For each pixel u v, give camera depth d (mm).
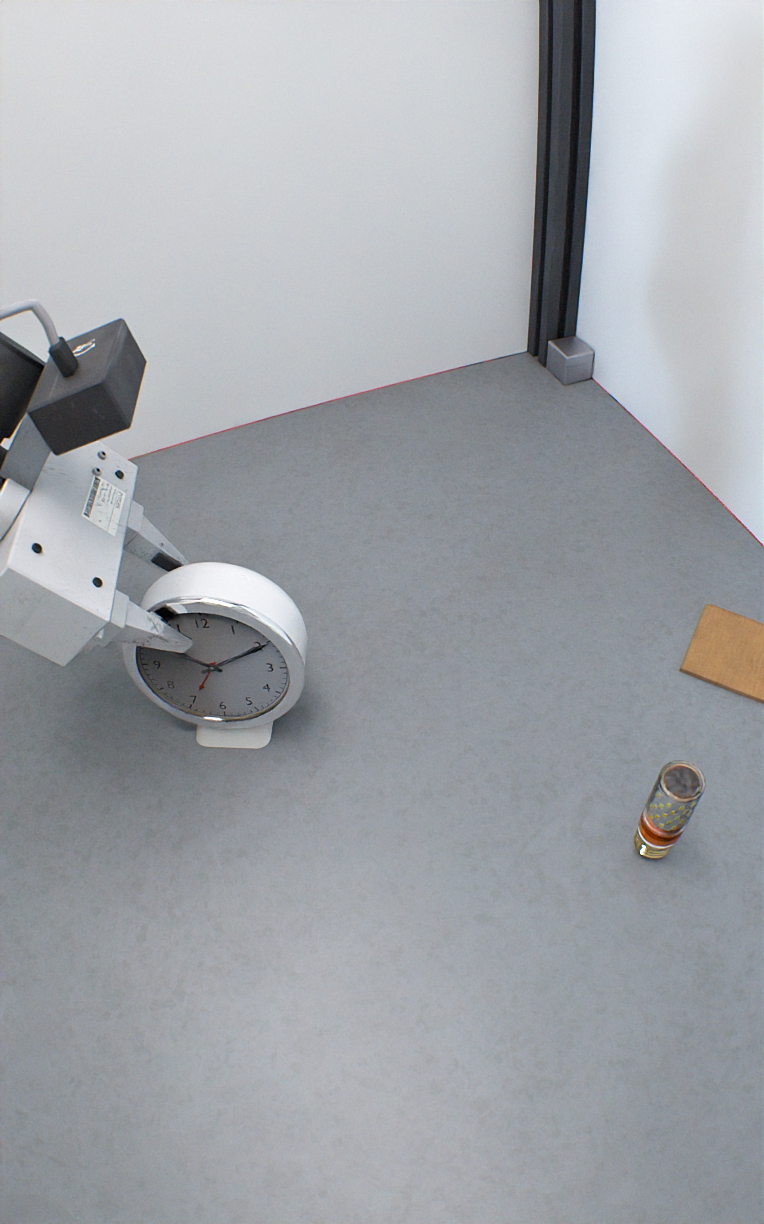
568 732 591
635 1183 370
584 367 883
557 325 881
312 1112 417
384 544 731
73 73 552
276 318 794
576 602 675
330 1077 432
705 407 729
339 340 839
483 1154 394
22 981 471
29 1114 406
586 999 457
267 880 523
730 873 505
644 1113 402
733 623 646
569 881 512
